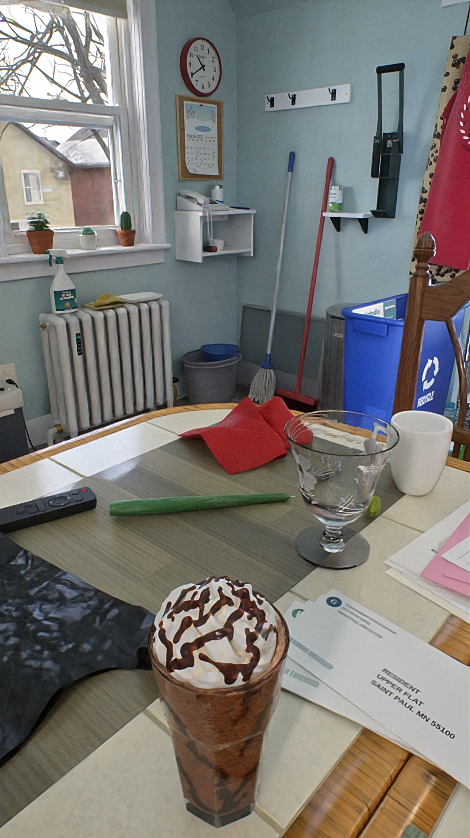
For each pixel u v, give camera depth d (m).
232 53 2.955
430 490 0.786
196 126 2.903
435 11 2.264
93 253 2.617
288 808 0.393
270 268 3.218
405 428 0.811
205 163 3.009
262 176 3.080
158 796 0.401
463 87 2.128
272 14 2.769
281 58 2.802
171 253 3.016
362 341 1.941
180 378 3.293
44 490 0.802
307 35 2.672
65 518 0.733
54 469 0.861
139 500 0.733
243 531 0.706
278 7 2.730
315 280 2.904
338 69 2.612
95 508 0.756
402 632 0.540
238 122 3.092
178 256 3.025
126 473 0.848
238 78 3.013
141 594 0.597
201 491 0.798
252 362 3.454
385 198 2.623
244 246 3.188
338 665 0.502
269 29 2.804
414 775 0.416
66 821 0.385
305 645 0.524
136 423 1.027
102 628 0.537
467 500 0.778
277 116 2.909
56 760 0.425
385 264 2.717
